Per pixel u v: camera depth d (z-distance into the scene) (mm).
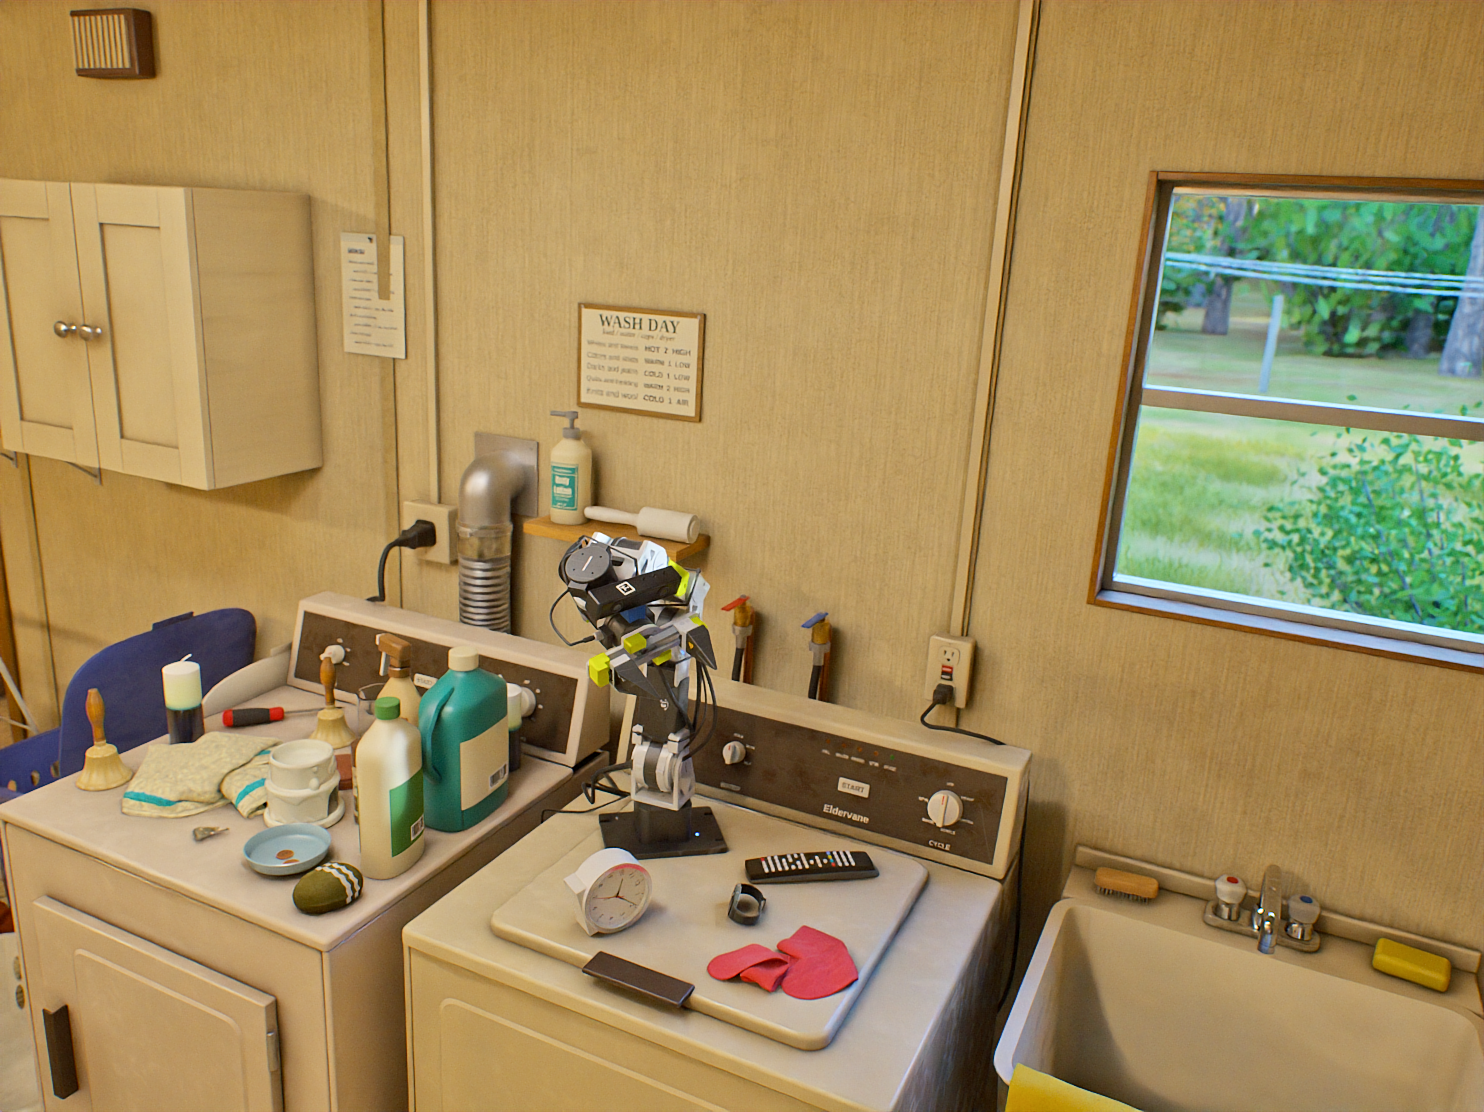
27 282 2309
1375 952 1667
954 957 1529
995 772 1729
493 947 1499
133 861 1650
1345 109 1507
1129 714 1820
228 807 1808
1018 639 1872
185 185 2455
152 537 2773
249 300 2219
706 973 1438
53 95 2569
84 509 2863
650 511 2031
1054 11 1632
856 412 1904
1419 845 1676
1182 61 1577
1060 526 1799
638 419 2093
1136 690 1806
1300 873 1760
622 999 1413
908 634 1956
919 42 1723
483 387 2231
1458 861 1658
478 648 2091
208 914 1599
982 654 1905
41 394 2372
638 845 1706
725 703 1917
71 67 2524
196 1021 1625
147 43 2387
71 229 2203
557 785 1957
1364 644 1647
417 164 2177
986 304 1764
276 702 2194
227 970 1610
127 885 1670
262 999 1564
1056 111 1662
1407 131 1483
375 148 2205
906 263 1810
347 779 1875
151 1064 1703
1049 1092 1382
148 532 2775
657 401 2058
